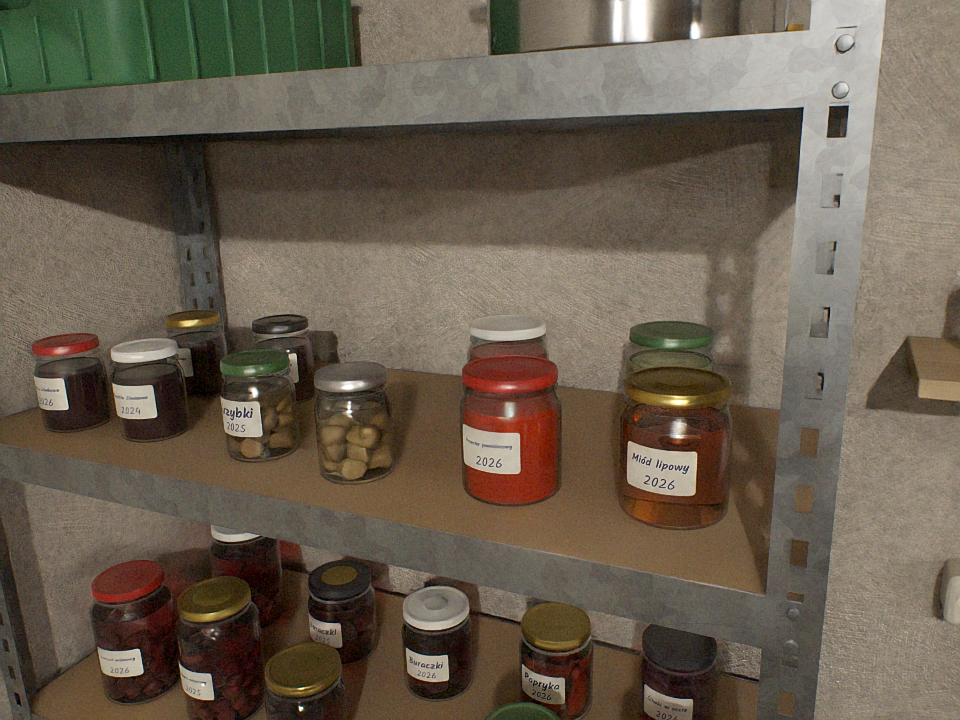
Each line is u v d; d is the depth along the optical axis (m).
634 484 0.613
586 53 0.477
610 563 0.564
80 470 0.790
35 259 0.966
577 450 0.773
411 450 0.786
